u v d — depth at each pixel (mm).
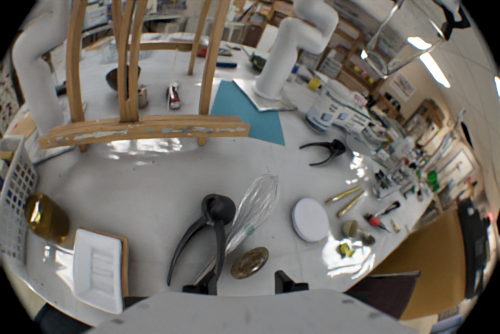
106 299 104
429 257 486
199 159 336
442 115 1742
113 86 300
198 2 2573
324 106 494
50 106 150
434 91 1763
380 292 253
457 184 1641
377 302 221
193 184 299
